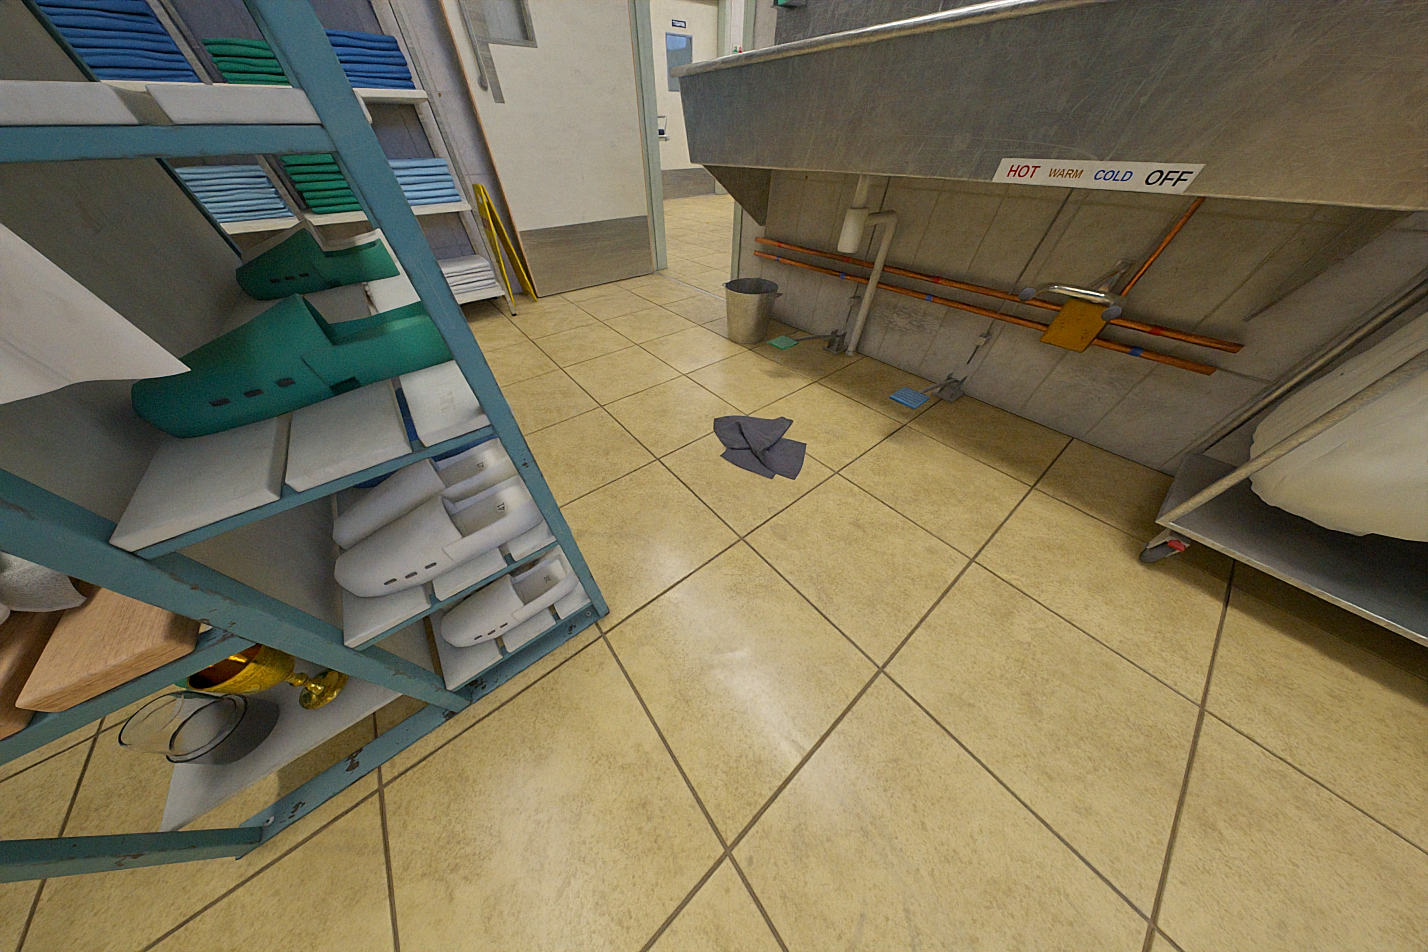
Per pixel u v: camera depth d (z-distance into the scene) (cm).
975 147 73.3
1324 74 44.9
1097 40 56.1
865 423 125.0
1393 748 57.6
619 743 59.9
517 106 171.3
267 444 32.3
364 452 31.3
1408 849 49.4
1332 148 46.9
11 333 16.7
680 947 44.6
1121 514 94.0
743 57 97.9
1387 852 49.2
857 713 62.5
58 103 15.7
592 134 195.0
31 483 22.5
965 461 109.9
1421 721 60.1
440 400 37.4
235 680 42.1
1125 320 95.2
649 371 154.4
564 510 97.5
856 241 115.3
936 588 79.5
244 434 33.5
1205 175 55.1
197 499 27.4
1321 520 65.5
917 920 45.8
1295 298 76.9
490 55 157.1
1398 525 56.4
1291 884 47.3
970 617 74.6
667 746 59.8
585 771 57.3
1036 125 65.5
